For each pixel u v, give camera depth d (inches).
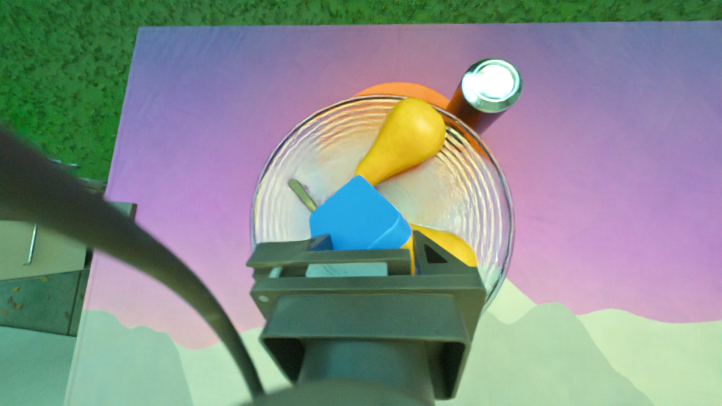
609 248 12.72
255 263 4.69
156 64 16.92
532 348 12.53
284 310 3.82
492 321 12.87
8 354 44.97
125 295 15.13
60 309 53.64
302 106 15.43
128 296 15.10
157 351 14.51
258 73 16.03
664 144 13.04
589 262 12.74
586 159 13.35
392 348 3.34
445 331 3.23
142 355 14.57
